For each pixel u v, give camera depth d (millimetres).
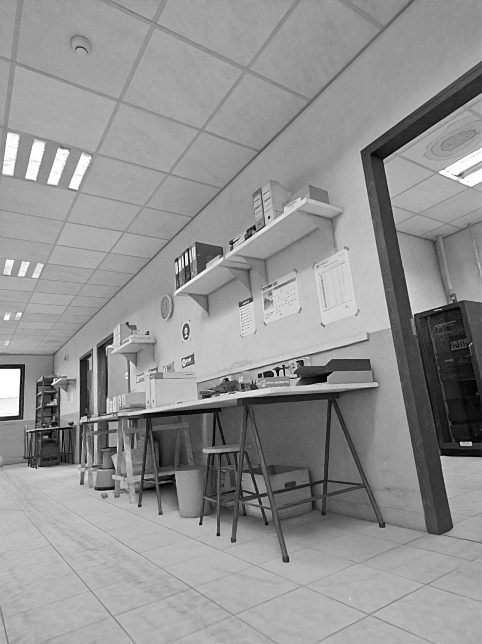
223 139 3102
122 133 2947
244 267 3292
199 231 4145
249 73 2531
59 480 5556
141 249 4909
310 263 2745
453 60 1982
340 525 2209
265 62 2467
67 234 4369
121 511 3116
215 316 3788
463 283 5175
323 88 2704
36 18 2093
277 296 3025
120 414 3548
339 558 1734
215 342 3765
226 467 3067
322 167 2695
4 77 2414
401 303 2185
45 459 8257
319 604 1348
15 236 4313
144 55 2348
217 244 3822
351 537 1993
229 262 3156
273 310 3057
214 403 2476
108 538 2392
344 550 1824
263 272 3136
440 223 4974
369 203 2341
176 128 2945
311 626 1218
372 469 2250
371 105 2381
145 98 2652
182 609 1405
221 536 2209
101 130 2899
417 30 2156
